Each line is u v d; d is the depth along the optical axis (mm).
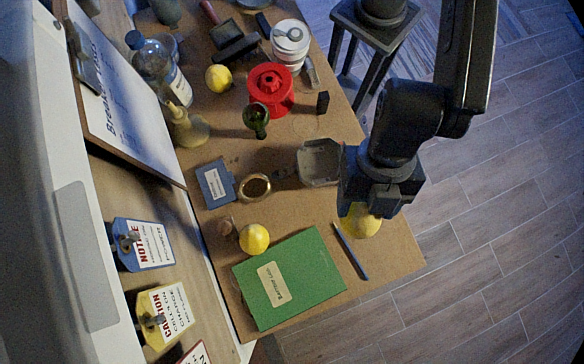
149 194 450
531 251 1432
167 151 525
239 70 755
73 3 335
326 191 682
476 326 1376
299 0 1799
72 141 135
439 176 1537
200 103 742
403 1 637
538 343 1332
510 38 1687
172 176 496
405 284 1439
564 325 1336
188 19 797
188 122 663
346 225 445
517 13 1724
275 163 701
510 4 1741
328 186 684
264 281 635
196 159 713
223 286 651
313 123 717
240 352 609
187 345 369
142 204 411
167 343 268
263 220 676
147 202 431
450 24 275
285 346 1407
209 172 690
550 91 1607
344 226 449
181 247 495
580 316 1334
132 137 387
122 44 593
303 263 639
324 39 1732
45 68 130
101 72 358
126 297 285
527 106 1593
